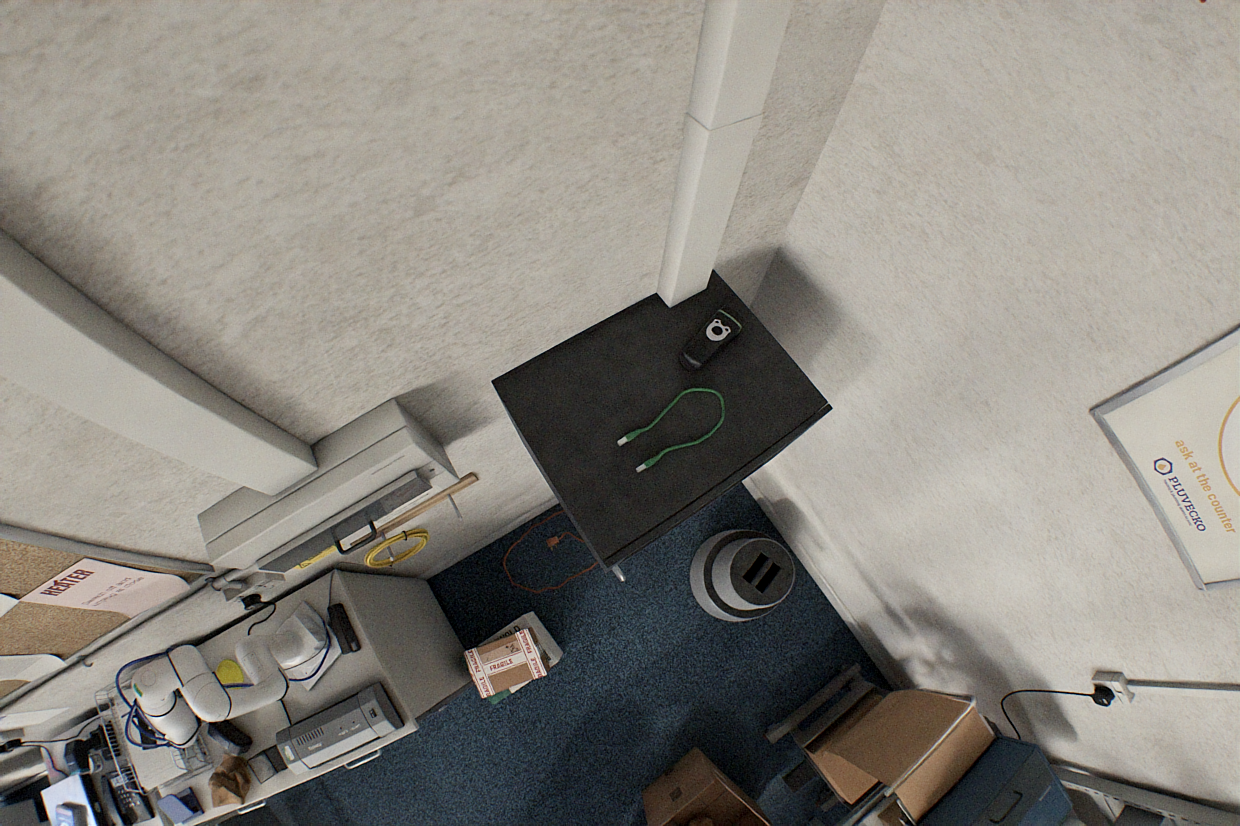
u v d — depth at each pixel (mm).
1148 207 408
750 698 1783
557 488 825
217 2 213
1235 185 290
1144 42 309
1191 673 493
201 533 629
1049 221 559
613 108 530
